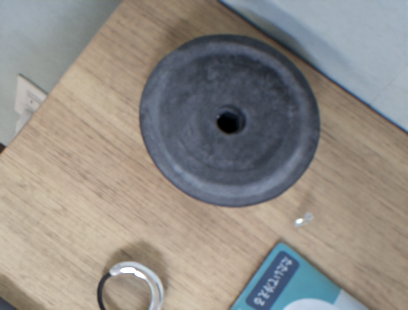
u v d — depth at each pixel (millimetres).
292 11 886
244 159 855
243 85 869
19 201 884
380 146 918
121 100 910
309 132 864
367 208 905
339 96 926
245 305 870
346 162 913
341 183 908
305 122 866
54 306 867
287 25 908
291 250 884
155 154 850
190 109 861
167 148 854
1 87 1467
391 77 876
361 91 921
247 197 848
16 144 894
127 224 886
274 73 875
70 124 901
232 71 871
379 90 902
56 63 1281
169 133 856
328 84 927
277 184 852
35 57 1306
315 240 896
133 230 886
